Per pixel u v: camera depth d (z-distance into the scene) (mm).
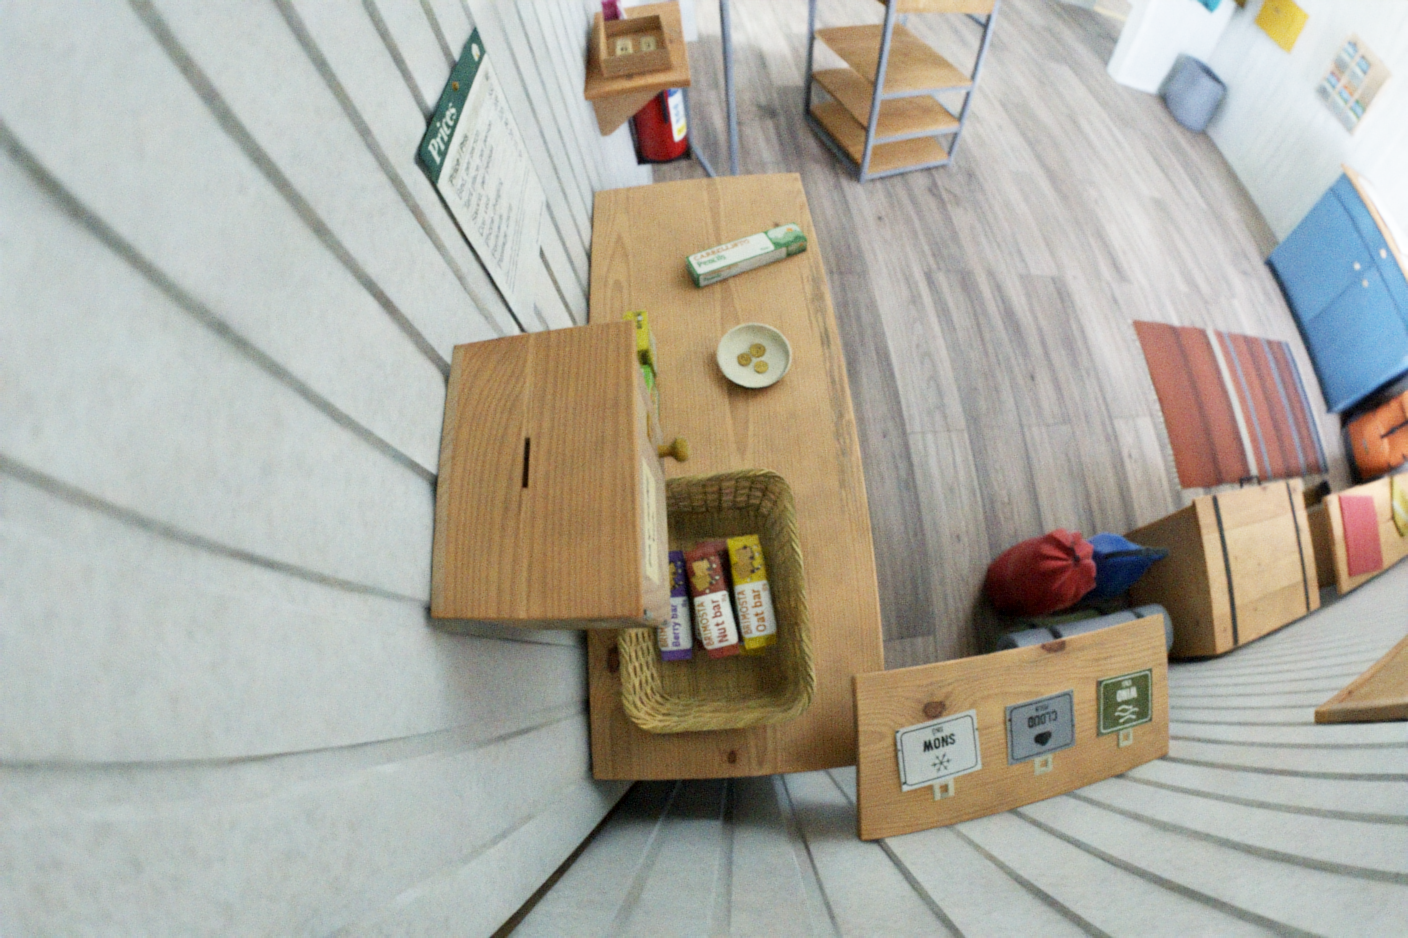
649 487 434
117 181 103
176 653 136
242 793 154
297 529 218
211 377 166
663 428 767
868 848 489
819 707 632
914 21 2410
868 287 1810
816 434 740
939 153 1920
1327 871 96
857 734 556
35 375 83
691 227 875
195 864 112
